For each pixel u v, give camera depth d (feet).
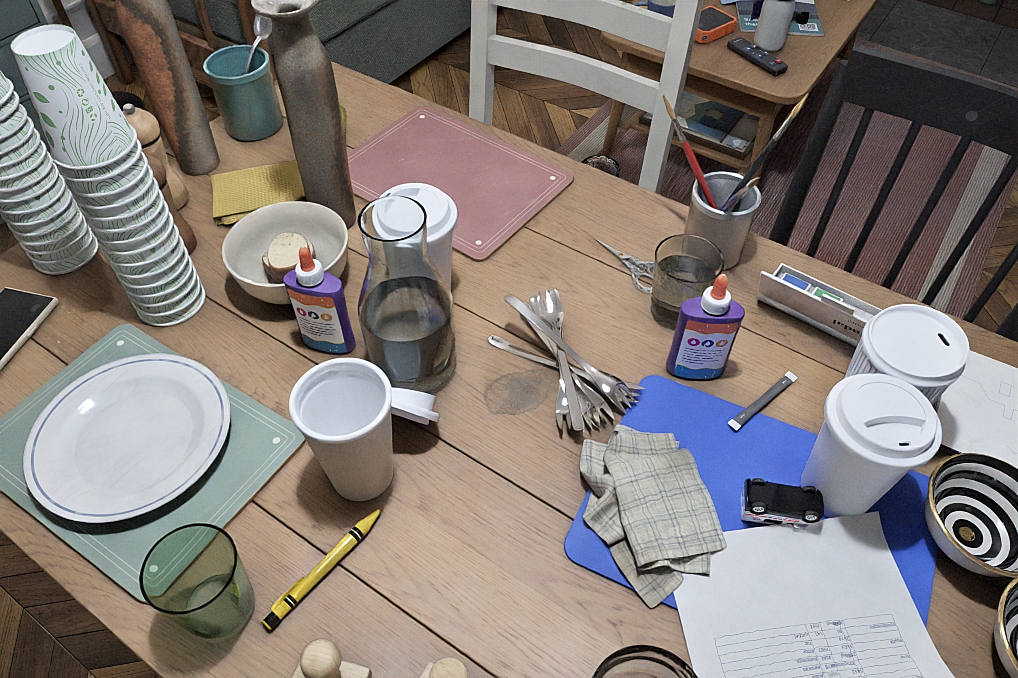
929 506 2.221
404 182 3.407
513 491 2.435
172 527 2.330
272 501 2.409
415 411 2.361
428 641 2.130
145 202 2.508
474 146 3.580
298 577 2.248
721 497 2.409
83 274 3.055
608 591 2.225
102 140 2.284
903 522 2.354
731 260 3.036
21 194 2.757
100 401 2.592
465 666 2.087
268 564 2.273
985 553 2.265
